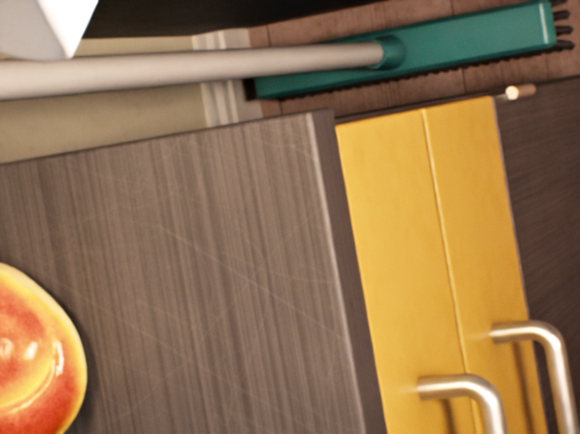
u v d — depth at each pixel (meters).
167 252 0.709
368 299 0.713
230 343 0.702
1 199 0.739
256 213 0.689
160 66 0.974
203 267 0.703
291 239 0.684
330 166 0.686
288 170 0.681
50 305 0.718
